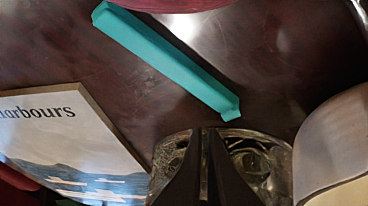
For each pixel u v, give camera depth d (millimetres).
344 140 132
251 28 149
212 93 180
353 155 124
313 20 138
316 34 145
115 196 410
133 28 145
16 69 196
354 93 141
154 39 154
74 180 374
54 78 200
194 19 148
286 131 228
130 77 192
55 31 162
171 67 164
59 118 234
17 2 143
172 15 147
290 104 199
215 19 147
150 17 149
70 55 179
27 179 1495
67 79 200
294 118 212
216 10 142
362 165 118
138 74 188
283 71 172
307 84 179
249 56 165
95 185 378
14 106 228
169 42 163
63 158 310
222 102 187
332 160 134
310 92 186
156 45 153
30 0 142
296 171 167
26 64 190
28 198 1392
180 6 64
